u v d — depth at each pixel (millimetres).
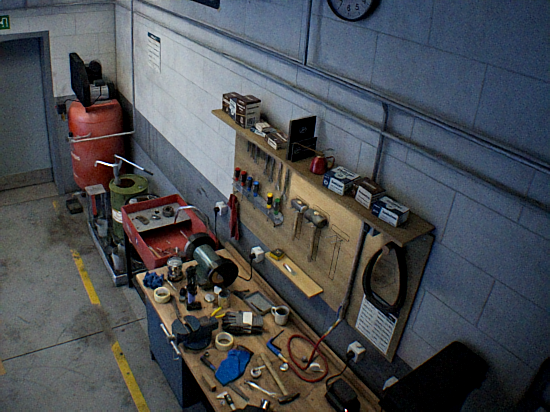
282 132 2461
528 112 1275
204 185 3456
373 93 1776
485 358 1456
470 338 1512
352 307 2076
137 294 3794
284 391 2035
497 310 1409
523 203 1275
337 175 1900
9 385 2785
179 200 3808
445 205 1586
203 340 2331
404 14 1664
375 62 1829
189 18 3167
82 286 3831
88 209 4563
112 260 4037
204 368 2182
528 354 1309
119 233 4329
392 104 1686
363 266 1986
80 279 3917
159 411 2710
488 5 1353
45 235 4494
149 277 2798
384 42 1772
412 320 1764
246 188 2804
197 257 2819
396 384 1351
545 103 1224
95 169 4701
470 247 1499
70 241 4439
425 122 1638
